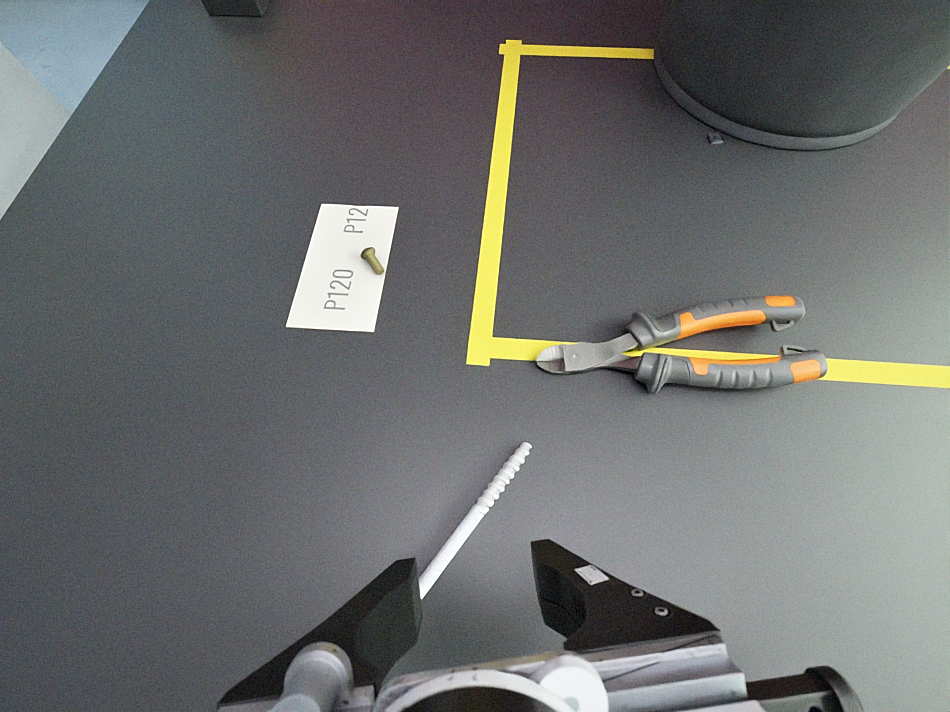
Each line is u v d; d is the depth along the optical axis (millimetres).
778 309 307
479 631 257
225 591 268
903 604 257
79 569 275
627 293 348
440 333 337
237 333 341
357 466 297
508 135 423
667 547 273
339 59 477
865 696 240
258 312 349
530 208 386
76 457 304
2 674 253
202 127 438
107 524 286
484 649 253
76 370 332
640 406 310
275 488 293
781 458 293
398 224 382
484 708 81
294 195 398
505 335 335
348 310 346
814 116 373
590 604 137
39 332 346
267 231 382
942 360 319
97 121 445
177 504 290
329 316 344
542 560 173
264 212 391
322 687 103
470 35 489
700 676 105
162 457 303
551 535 277
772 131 396
